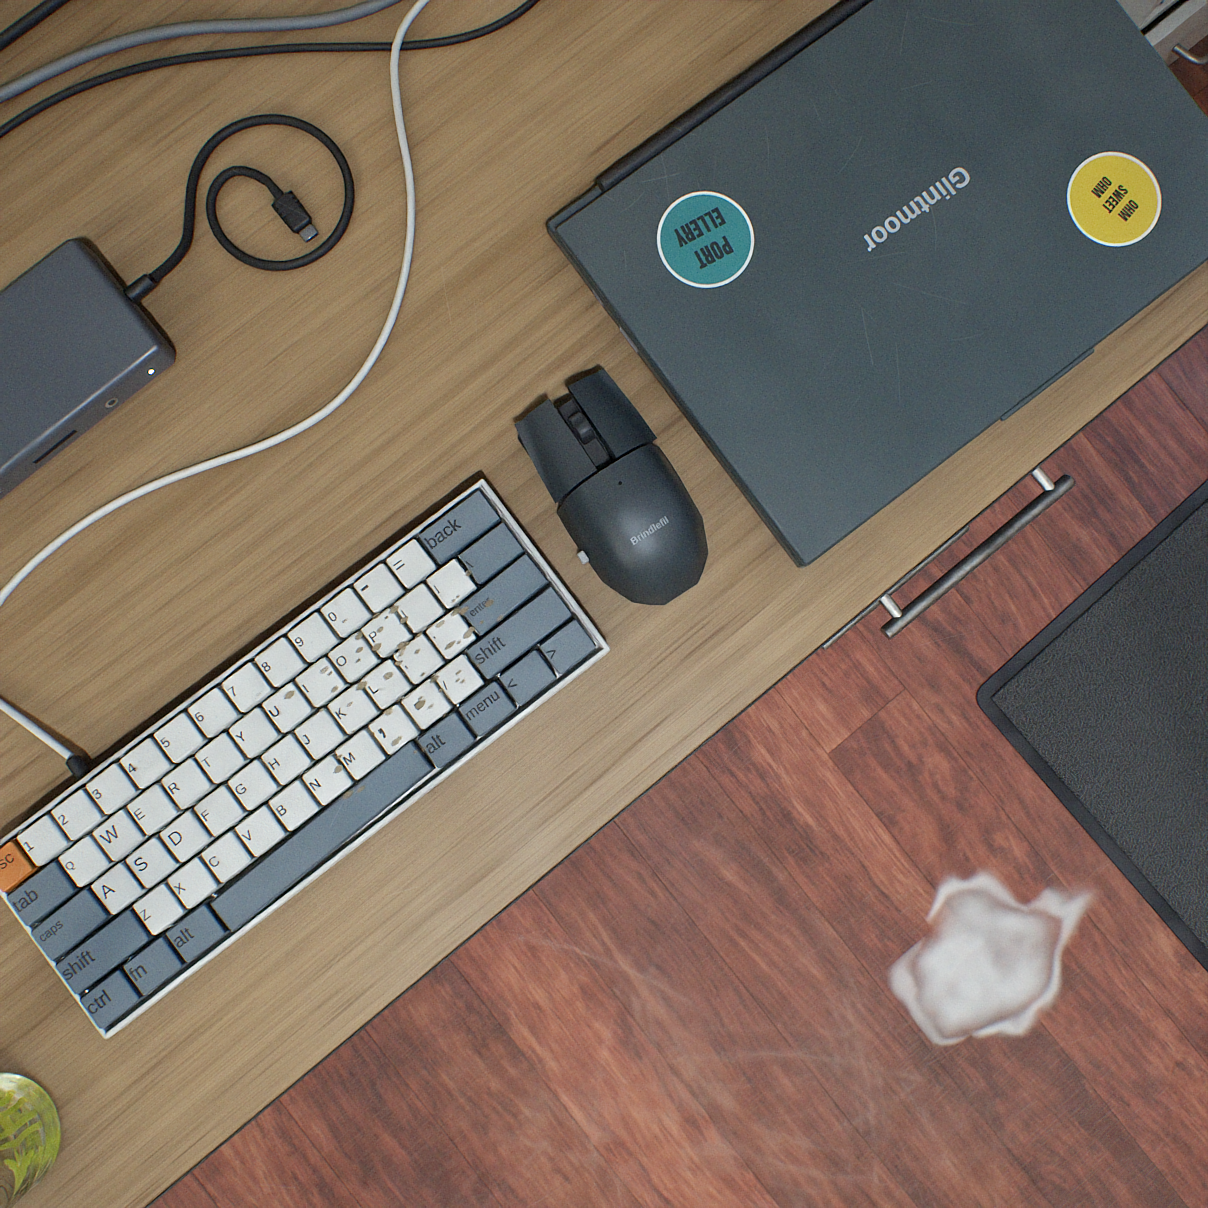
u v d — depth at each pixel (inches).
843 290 19.79
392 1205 46.97
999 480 20.46
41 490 19.76
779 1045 48.08
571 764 19.77
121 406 19.93
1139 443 50.72
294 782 18.52
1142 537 50.39
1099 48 20.32
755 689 19.99
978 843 49.07
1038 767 49.31
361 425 20.07
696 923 48.33
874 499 19.53
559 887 48.22
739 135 19.93
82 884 18.26
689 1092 47.79
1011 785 49.32
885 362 19.73
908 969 48.54
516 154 20.56
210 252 20.20
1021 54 20.26
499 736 19.30
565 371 20.29
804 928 48.50
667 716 19.90
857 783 49.06
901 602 49.74
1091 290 19.97
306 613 18.96
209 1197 46.70
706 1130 47.70
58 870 18.26
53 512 19.74
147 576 19.72
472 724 18.68
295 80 20.50
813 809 48.90
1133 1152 48.33
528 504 20.08
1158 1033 48.76
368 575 18.80
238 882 18.33
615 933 48.17
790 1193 47.64
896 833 48.96
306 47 20.40
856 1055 48.18
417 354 20.21
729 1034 48.04
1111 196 20.11
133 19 20.47
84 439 19.86
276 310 20.17
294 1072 19.19
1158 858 49.06
